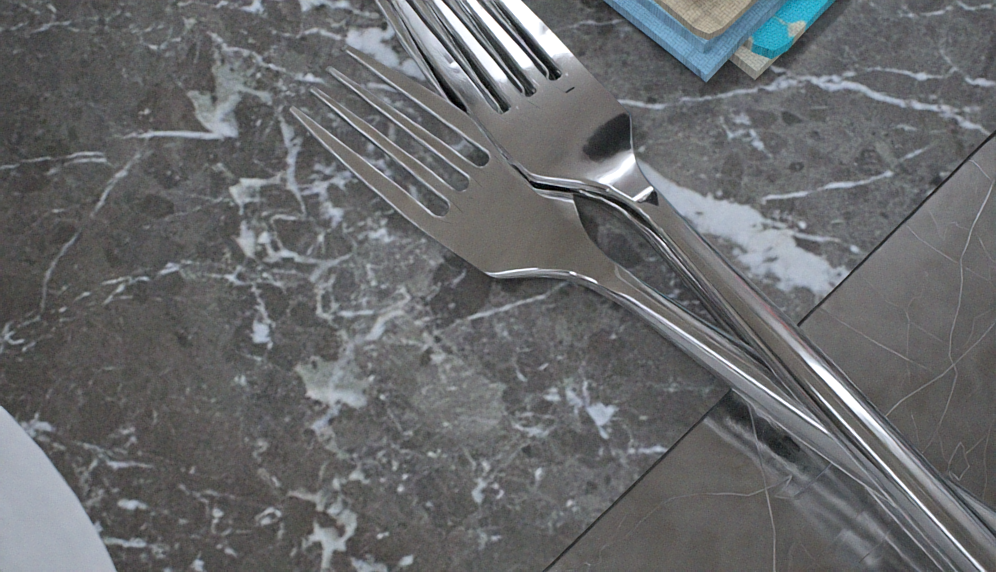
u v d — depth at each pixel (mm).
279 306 552
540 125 562
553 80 568
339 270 555
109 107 570
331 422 541
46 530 286
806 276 557
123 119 569
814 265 559
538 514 534
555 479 537
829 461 529
